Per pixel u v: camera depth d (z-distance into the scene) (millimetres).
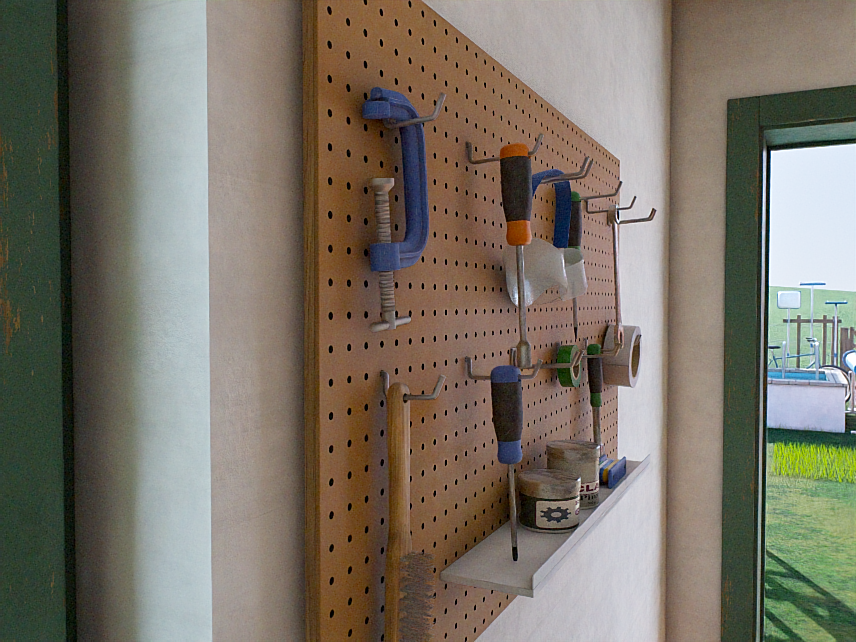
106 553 516
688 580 2158
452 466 750
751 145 2037
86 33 511
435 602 719
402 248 603
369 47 594
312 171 548
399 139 641
